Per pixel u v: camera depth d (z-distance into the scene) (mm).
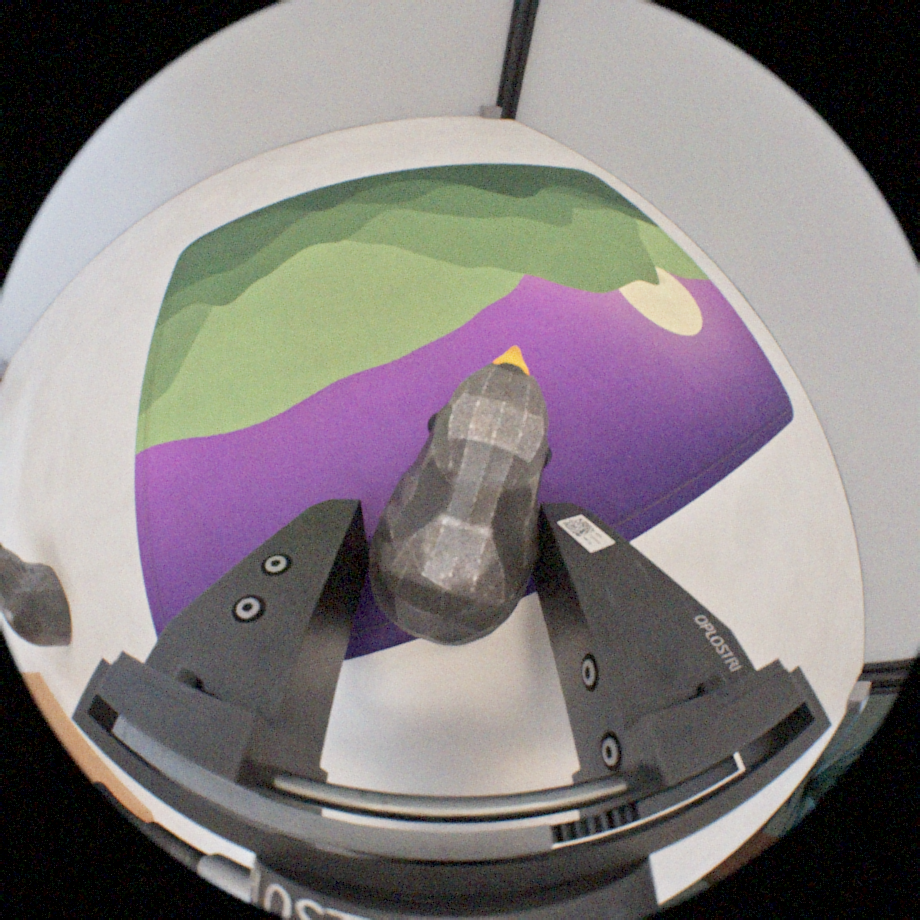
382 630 112
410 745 97
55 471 107
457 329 161
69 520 100
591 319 173
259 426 135
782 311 187
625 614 58
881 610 94
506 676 111
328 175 230
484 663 113
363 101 270
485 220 201
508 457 74
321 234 186
